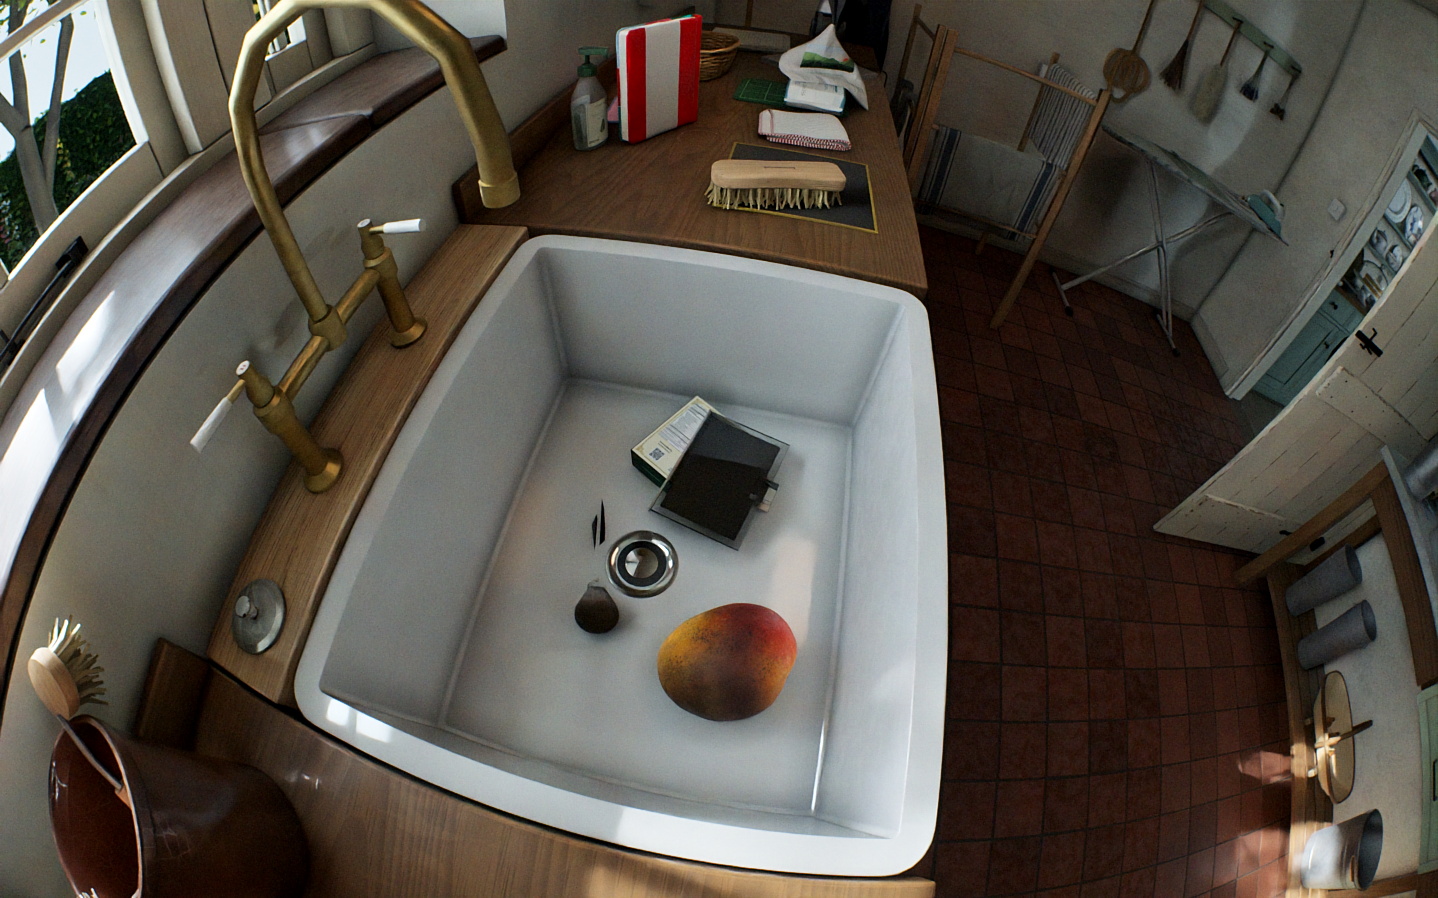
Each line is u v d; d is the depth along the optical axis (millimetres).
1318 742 833
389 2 156
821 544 700
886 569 505
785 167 660
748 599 651
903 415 549
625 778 518
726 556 680
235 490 339
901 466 525
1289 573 1291
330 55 506
